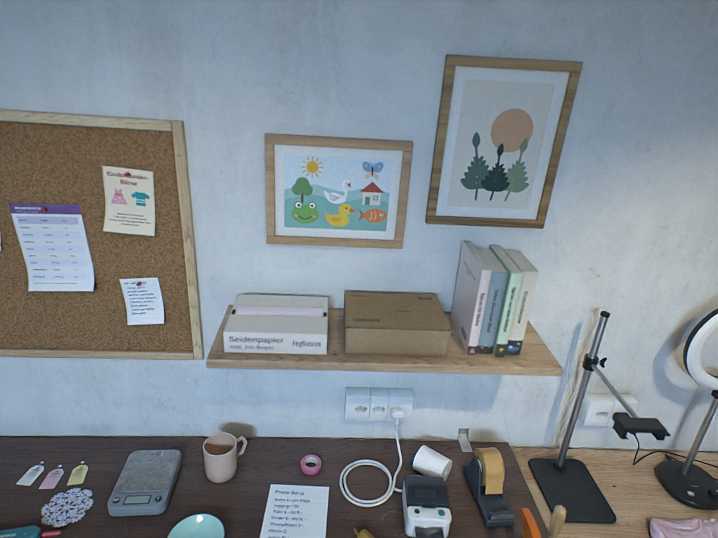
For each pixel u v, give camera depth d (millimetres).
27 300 1188
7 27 958
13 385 1300
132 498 1157
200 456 1320
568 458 1422
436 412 1402
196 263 1178
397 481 1282
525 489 1285
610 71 1037
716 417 1450
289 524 1150
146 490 1174
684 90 1061
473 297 1053
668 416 1442
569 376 1368
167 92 1017
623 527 1226
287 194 1103
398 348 1058
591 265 1226
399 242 1155
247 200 1119
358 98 1037
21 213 1098
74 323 1219
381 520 1174
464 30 992
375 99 1039
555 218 1169
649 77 1046
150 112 1031
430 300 1163
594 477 1364
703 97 1069
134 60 990
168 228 1127
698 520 1251
